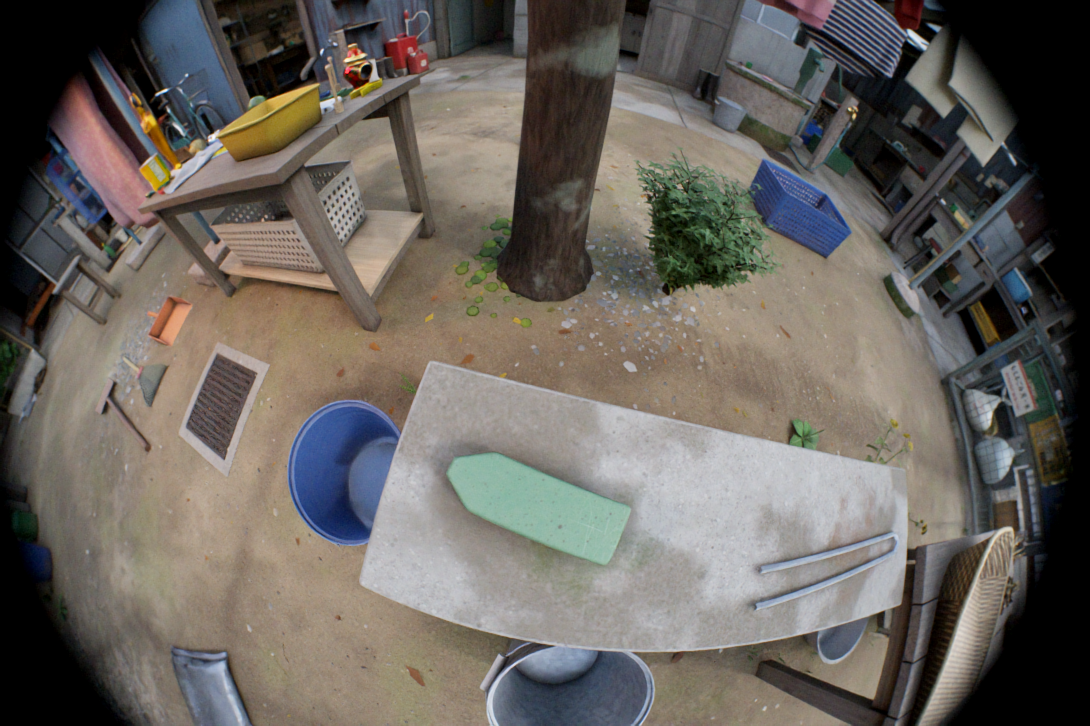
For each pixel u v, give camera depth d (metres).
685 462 0.295
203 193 0.337
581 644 0.216
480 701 0.439
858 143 2.859
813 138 2.083
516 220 0.736
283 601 0.487
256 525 0.562
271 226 0.574
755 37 1.453
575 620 0.227
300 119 0.339
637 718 0.276
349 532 0.464
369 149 1.310
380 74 1.814
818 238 1.074
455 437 0.297
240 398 0.702
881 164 2.446
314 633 0.465
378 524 0.256
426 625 0.521
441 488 0.276
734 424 0.753
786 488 0.280
